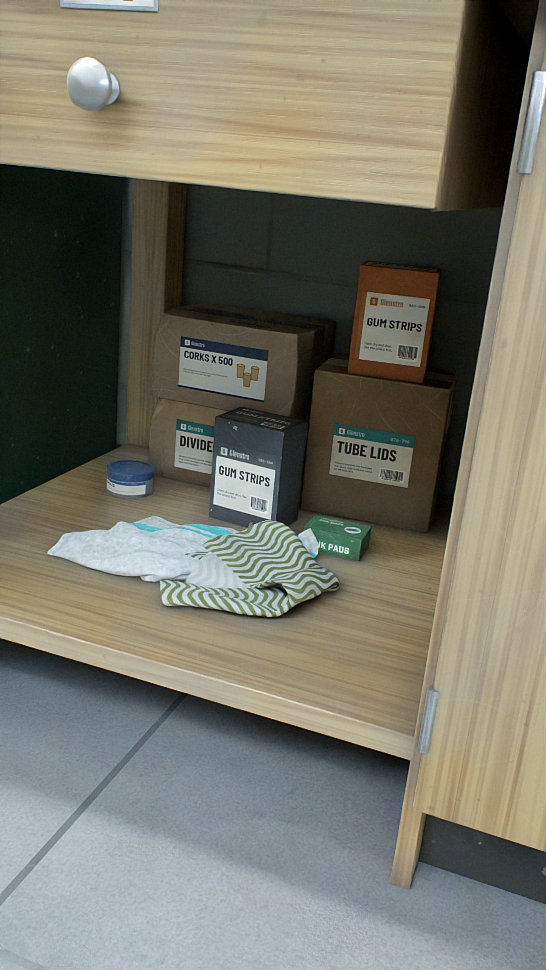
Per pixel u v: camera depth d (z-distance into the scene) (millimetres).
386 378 1159
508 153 925
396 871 806
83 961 708
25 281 1220
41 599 929
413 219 1287
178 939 736
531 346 611
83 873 793
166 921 752
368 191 620
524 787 713
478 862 820
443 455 1247
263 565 1020
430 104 589
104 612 914
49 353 1308
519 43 842
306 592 947
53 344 1313
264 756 972
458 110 636
